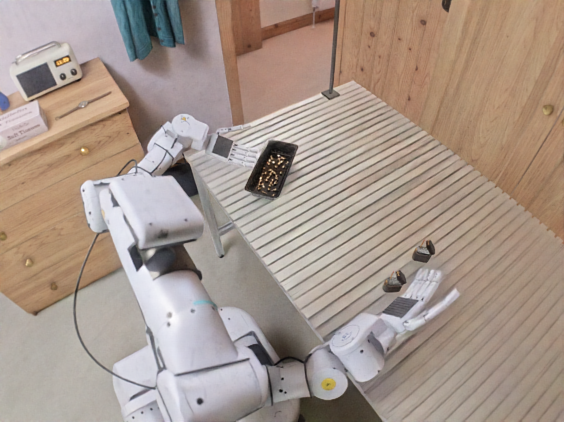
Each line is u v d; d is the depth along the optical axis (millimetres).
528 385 832
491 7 1042
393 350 916
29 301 1638
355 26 2191
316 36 3466
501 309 979
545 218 1234
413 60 1888
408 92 2031
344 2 2221
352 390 1527
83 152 1306
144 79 1777
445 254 1085
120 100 1313
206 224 2097
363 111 1519
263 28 3357
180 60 1825
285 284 1040
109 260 1800
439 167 1310
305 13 3518
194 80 1953
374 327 732
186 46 1791
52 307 1783
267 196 1184
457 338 924
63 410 1468
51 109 1306
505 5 999
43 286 1636
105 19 1471
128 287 1856
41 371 1574
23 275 1522
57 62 1304
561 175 1109
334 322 967
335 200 1225
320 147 1386
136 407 1157
